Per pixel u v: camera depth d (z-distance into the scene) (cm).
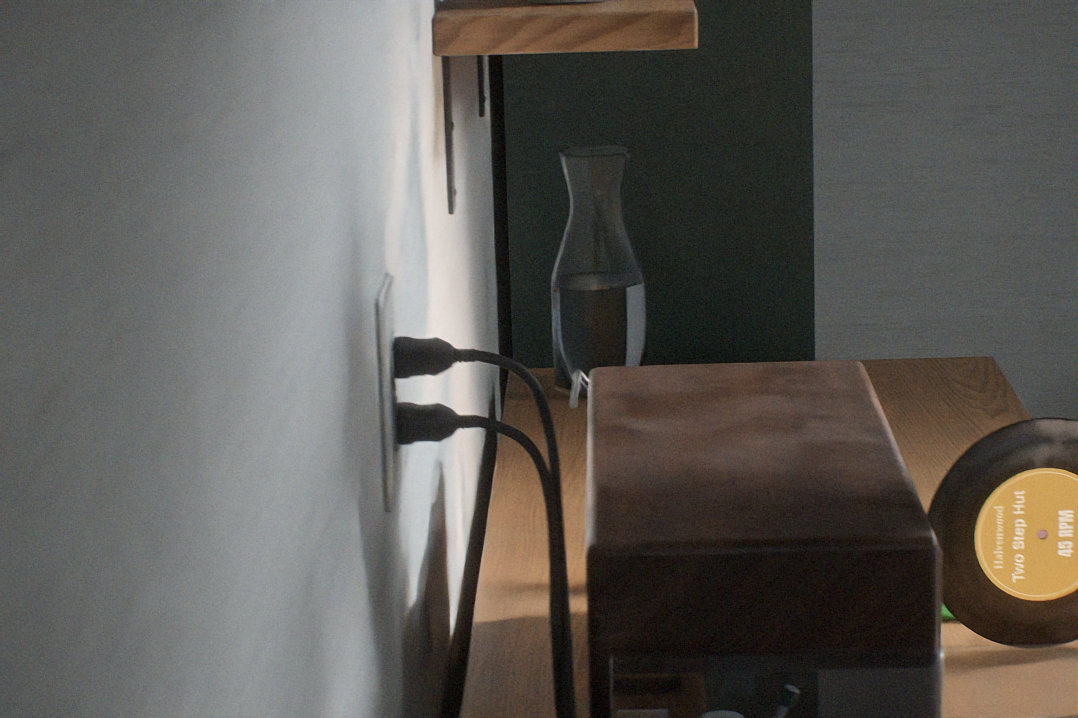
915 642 156.6
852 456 172.8
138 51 74.4
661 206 291.7
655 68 288.2
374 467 142.6
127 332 71.6
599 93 289.0
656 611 156.5
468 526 228.9
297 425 108.9
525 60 288.4
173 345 78.9
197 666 81.8
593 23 197.5
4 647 56.4
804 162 290.2
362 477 135.8
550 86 288.9
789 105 288.8
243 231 94.5
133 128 73.3
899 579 155.7
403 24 170.9
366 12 144.9
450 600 202.4
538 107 289.5
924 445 248.0
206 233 85.9
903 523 157.9
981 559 190.4
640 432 180.5
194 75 84.3
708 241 292.5
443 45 198.1
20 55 59.4
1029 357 446.1
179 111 81.2
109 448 68.6
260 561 96.7
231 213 91.7
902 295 444.1
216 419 87.0
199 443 83.3
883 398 265.9
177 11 81.3
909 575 155.6
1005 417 257.0
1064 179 438.9
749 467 171.0
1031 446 188.9
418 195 180.2
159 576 75.5
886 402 264.3
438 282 198.3
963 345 445.8
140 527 72.7
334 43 127.6
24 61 59.8
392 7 162.5
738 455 173.9
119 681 69.1
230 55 92.4
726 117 289.3
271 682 98.8
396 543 155.3
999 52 434.3
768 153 290.1
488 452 267.2
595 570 156.1
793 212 291.5
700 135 289.8
